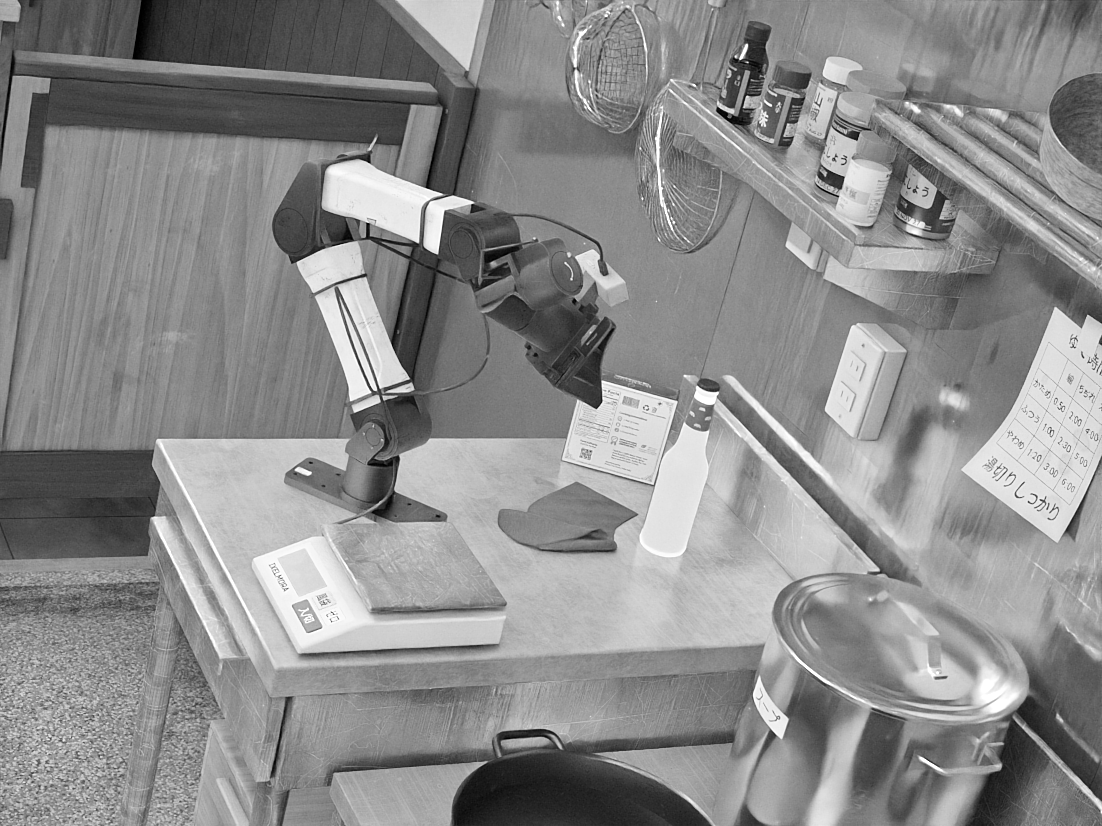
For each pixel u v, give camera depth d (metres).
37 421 3.712
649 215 3.119
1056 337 2.388
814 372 2.805
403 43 3.985
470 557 2.521
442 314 3.829
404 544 2.513
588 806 2.402
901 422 2.639
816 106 2.663
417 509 2.698
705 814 2.369
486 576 2.491
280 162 3.652
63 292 3.612
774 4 2.890
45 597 3.803
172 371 3.769
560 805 2.392
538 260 2.436
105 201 3.561
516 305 2.473
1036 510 2.393
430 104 3.701
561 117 3.430
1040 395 2.410
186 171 3.592
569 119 3.406
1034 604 2.421
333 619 2.391
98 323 3.666
